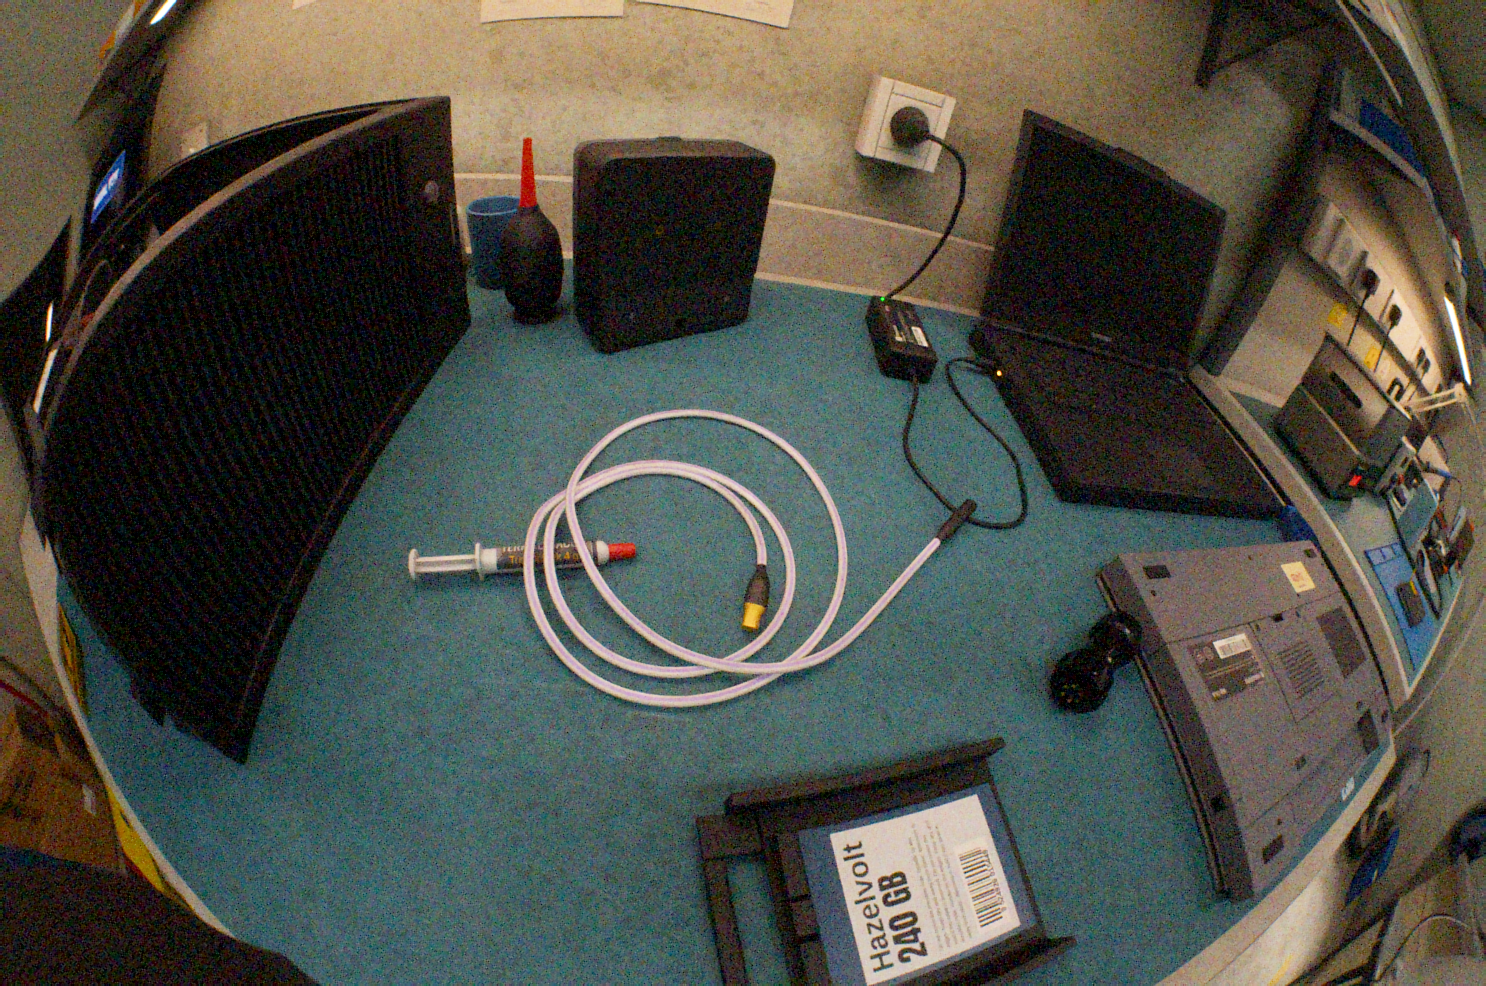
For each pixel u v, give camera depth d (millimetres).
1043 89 450
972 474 372
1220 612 271
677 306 406
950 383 457
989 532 331
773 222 528
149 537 101
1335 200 455
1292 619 276
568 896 146
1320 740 196
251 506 164
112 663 96
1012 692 246
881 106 435
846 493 333
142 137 160
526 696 201
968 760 205
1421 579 401
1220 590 286
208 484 134
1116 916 156
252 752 135
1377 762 193
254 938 56
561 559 243
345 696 174
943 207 546
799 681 234
